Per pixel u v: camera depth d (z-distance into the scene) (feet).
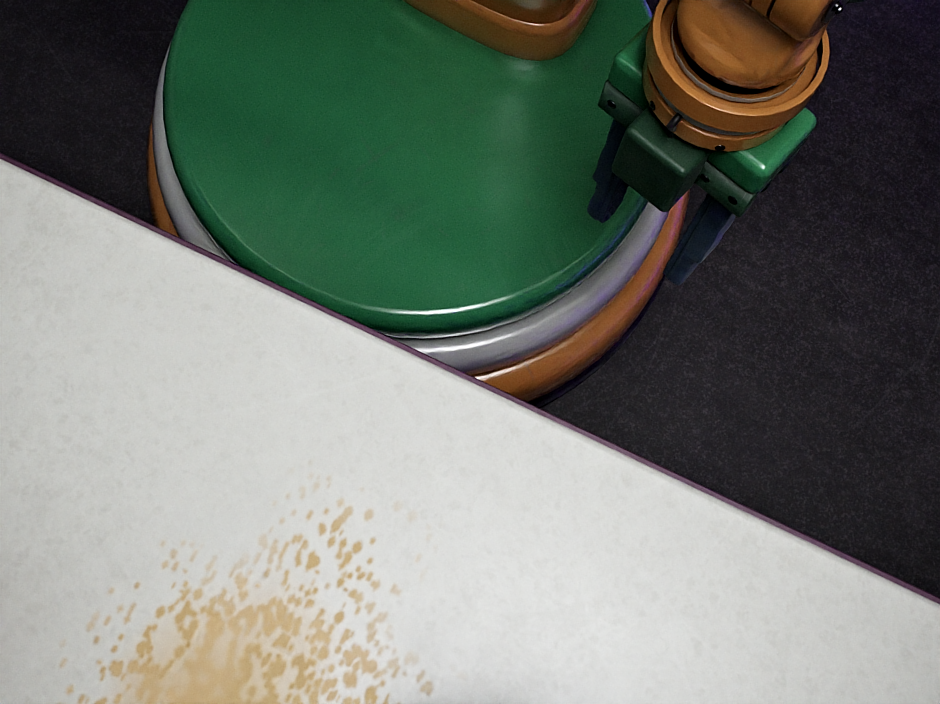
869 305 3.126
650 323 3.090
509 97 2.600
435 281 2.473
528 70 2.620
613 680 1.060
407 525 1.092
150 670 1.046
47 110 3.198
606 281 2.633
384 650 1.060
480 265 2.487
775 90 1.463
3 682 1.040
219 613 1.062
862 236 3.181
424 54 2.622
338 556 1.080
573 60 2.631
